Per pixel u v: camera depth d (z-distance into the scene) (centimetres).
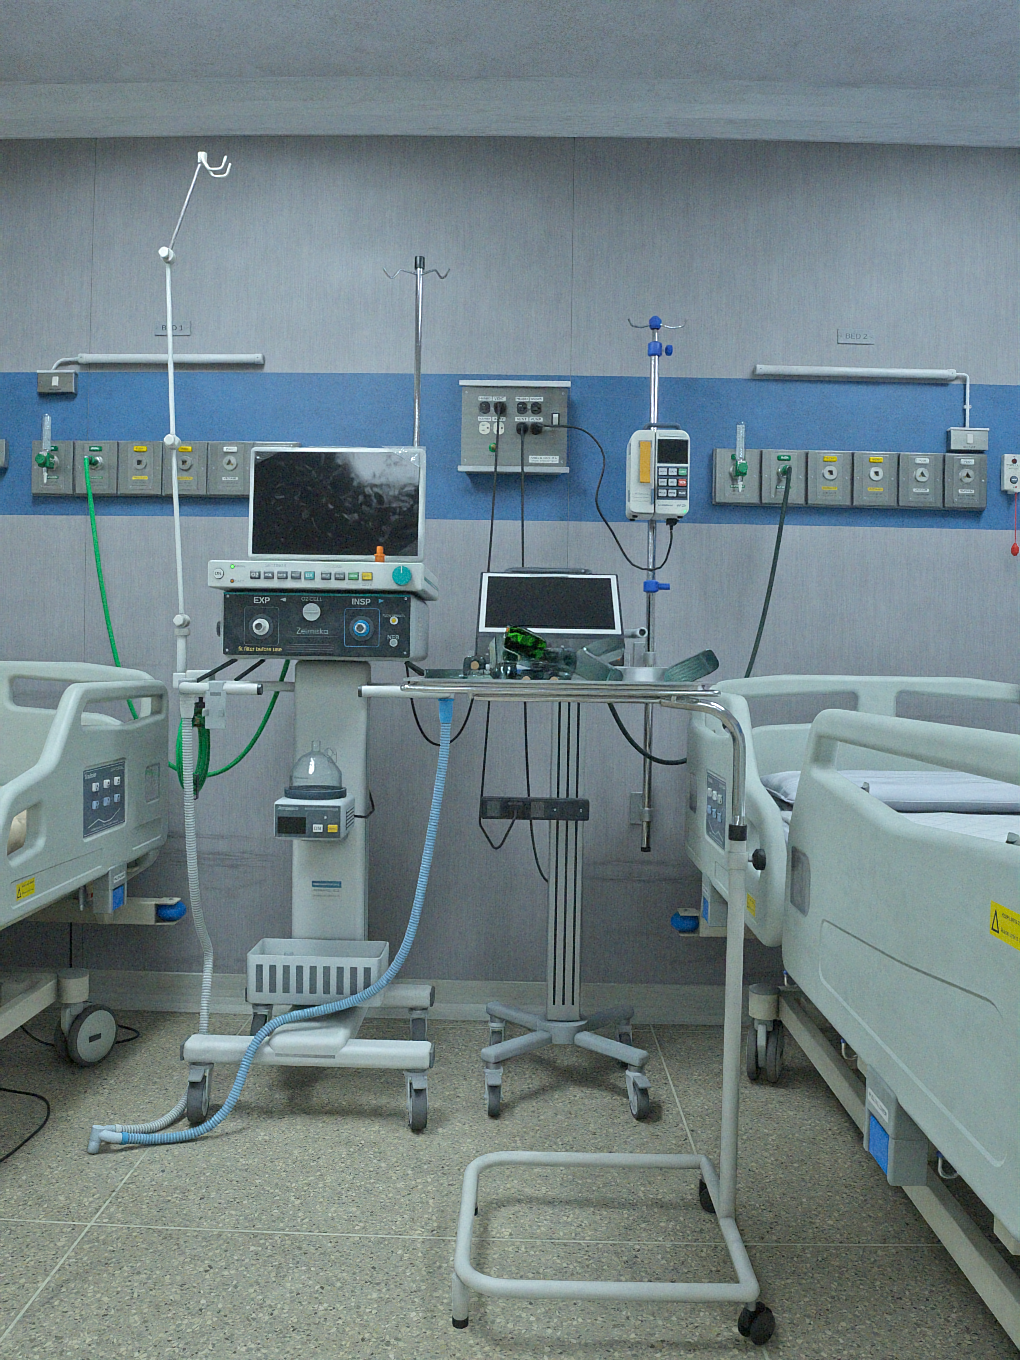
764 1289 171.9
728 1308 166.6
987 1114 94.6
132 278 306.8
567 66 286.8
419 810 308.0
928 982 109.7
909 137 301.2
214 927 309.6
